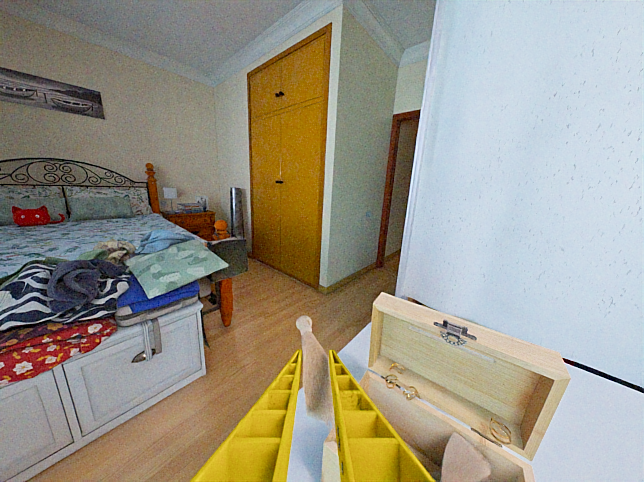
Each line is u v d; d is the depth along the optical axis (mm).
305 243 2376
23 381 746
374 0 1780
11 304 756
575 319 479
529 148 494
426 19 1953
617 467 301
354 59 1918
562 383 202
